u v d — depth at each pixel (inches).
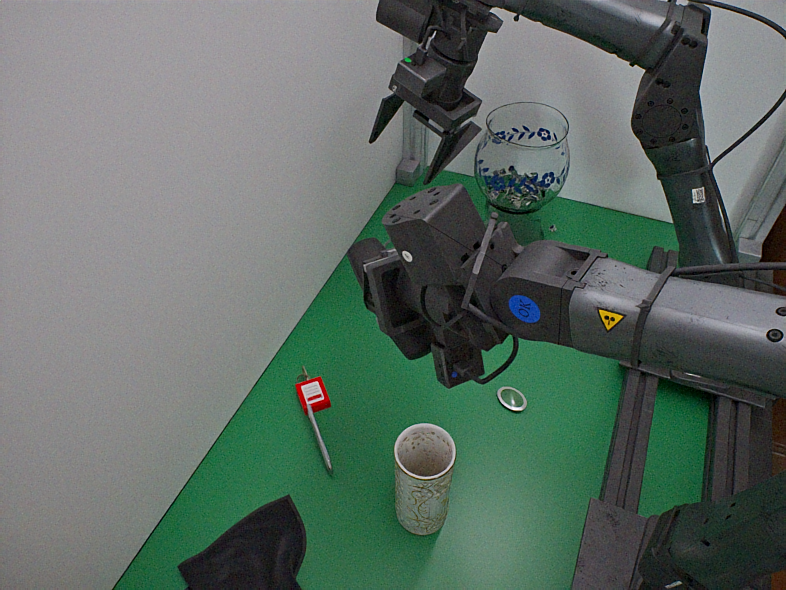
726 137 38.72
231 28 24.34
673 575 21.09
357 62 35.85
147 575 28.17
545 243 18.37
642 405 32.13
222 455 32.28
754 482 30.91
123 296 22.94
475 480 31.09
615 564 26.41
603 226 44.33
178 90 22.54
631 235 43.61
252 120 27.52
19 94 16.78
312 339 37.57
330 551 28.78
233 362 32.24
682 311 14.97
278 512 30.04
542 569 28.07
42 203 18.46
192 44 22.54
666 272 16.18
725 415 31.63
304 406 33.39
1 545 20.84
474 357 22.63
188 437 30.17
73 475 23.19
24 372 19.65
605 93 39.90
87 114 19.07
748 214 40.28
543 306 17.48
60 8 17.19
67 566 24.39
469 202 19.26
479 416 33.65
